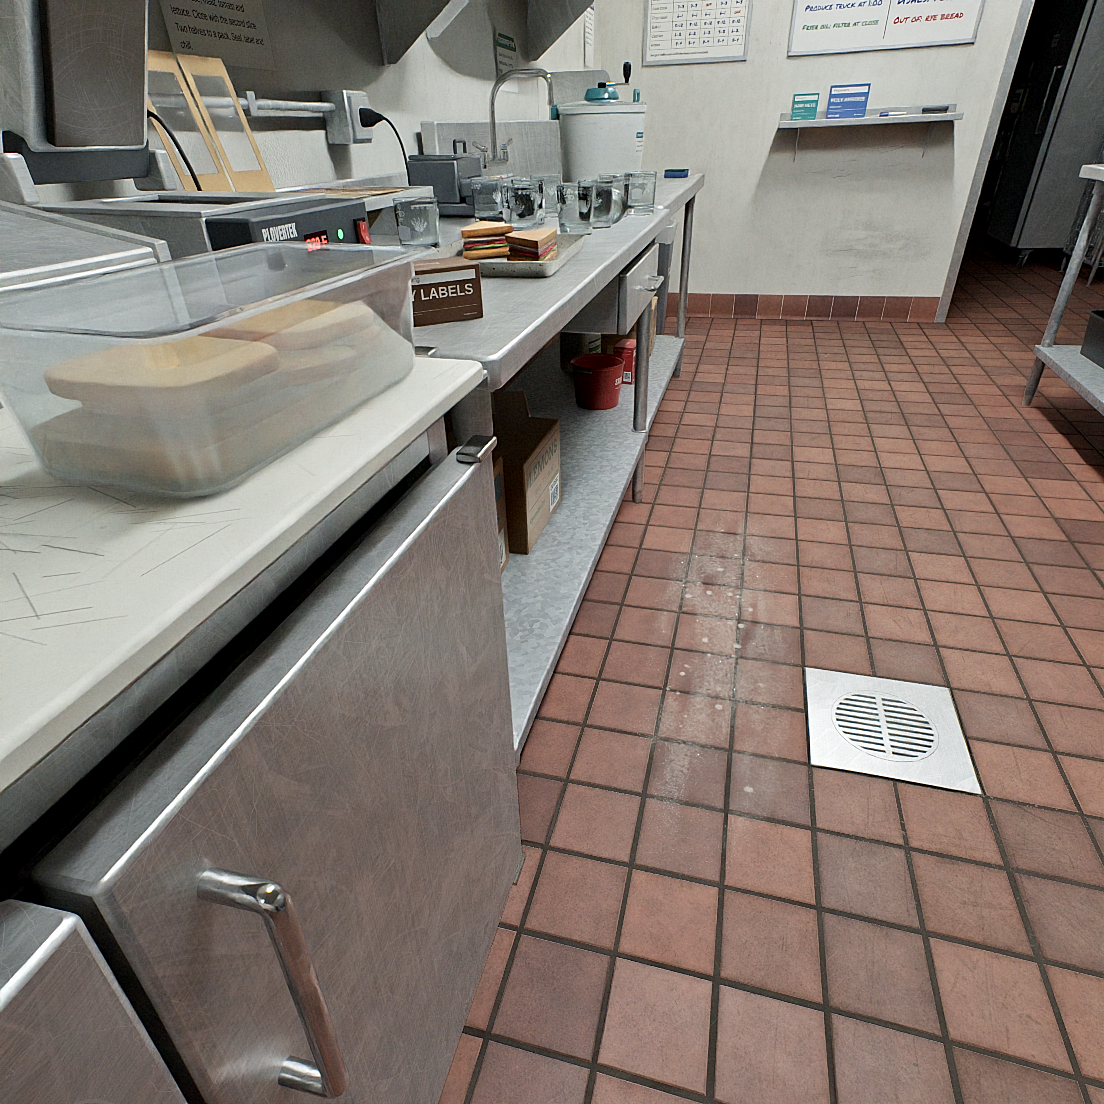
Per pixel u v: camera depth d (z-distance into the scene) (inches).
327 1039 17.43
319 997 16.72
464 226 69.31
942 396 129.23
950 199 162.18
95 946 12.72
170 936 14.41
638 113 102.56
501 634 33.77
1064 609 73.29
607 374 101.40
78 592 13.48
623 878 48.10
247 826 16.35
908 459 106.03
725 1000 41.51
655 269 75.13
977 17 146.20
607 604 75.57
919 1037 39.89
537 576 61.67
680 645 69.34
